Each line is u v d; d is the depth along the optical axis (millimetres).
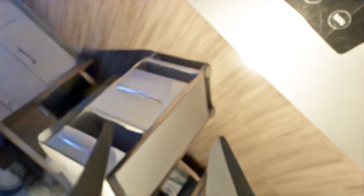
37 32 2226
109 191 1141
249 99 1605
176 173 2302
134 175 1242
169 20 1554
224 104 1755
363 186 1558
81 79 2196
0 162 1803
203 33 1479
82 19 2021
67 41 2351
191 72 1554
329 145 1500
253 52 332
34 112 1899
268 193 2142
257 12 297
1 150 1832
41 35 2231
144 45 1819
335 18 254
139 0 1585
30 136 1832
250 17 305
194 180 2246
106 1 1748
